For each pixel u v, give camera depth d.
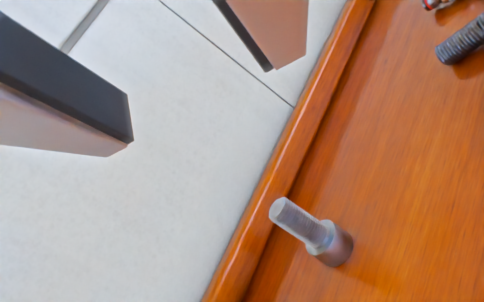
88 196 0.323
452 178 0.243
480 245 0.204
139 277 0.334
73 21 0.329
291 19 0.054
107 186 0.331
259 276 0.357
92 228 0.322
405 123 0.310
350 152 0.350
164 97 0.365
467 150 0.245
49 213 0.308
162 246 0.347
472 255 0.205
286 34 0.057
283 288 0.318
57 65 0.063
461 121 0.263
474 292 0.193
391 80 0.362
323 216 0.329
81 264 0.314
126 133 0.074
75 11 0.331
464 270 0.203
